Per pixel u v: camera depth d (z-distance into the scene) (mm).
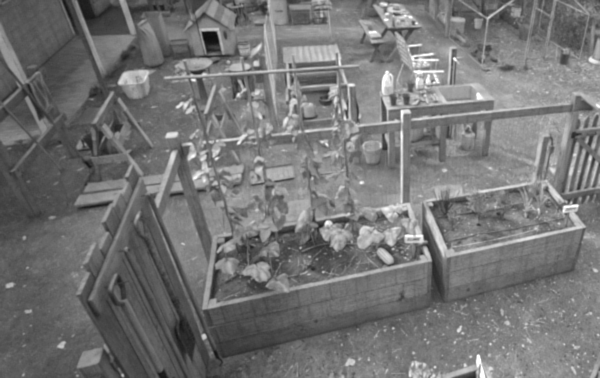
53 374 3355
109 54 8527
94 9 10117
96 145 5045
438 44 10493
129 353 2099
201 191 5300
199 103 7148
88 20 10043
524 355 3817
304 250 3867
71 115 6528
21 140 5762
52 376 3342
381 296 3845
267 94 6106
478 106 5970
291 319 3608
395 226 4256
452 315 4106
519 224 4423
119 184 5161
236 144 3597
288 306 3521
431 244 4379
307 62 7314
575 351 3886
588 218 5453
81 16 7180
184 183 3585
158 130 6364
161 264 2447
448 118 4204
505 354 3811
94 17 10183
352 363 3622
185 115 6784
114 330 1987
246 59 8844
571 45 11204
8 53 5284
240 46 8858
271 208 3592
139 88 7010
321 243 3988
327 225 3819
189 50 8688
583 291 4470
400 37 7740
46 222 4672
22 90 4676
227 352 3547
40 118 4997
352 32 10763
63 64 7983
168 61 8468
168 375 2533
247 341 3562
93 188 5065
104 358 1928
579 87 8976
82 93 7122
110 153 5797
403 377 3565
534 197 4766
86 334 3647
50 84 7295
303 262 3783
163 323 2385
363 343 3791
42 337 3596
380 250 3863
